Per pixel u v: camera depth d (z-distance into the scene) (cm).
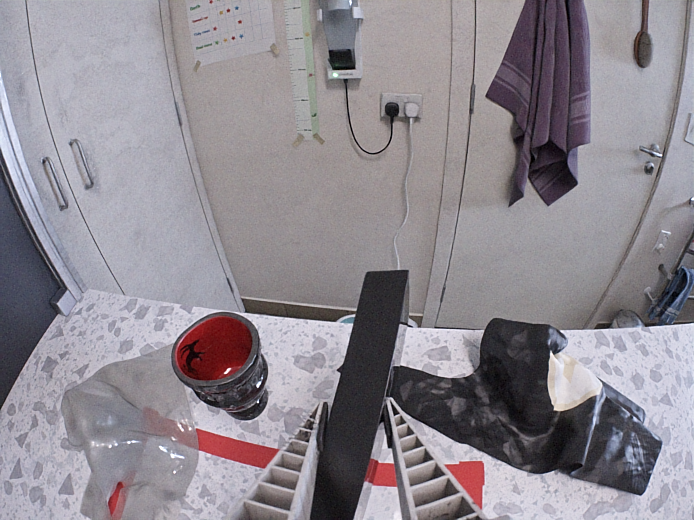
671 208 77.2
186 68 83.8
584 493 19.8
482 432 28.1
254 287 147.4
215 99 90.9
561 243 102.7
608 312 118.5
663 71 48.8
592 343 34.4
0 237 29.3
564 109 62.2
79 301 46.2
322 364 36.8
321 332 40.5
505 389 28.6
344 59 71.1
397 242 117.0
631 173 76.7
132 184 76.6
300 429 11.7
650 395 25.7
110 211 69.4
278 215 118.3
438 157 93.1
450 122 83.9
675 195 73.2
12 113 32.2
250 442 29.2
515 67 68.5
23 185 31.5
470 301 130.1
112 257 71.8
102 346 38.5
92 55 48.7
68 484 20.9
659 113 58.8
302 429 11.7
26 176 31.3
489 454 25.9
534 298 122.5
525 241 106.0
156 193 87.9
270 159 103.5
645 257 94.7
